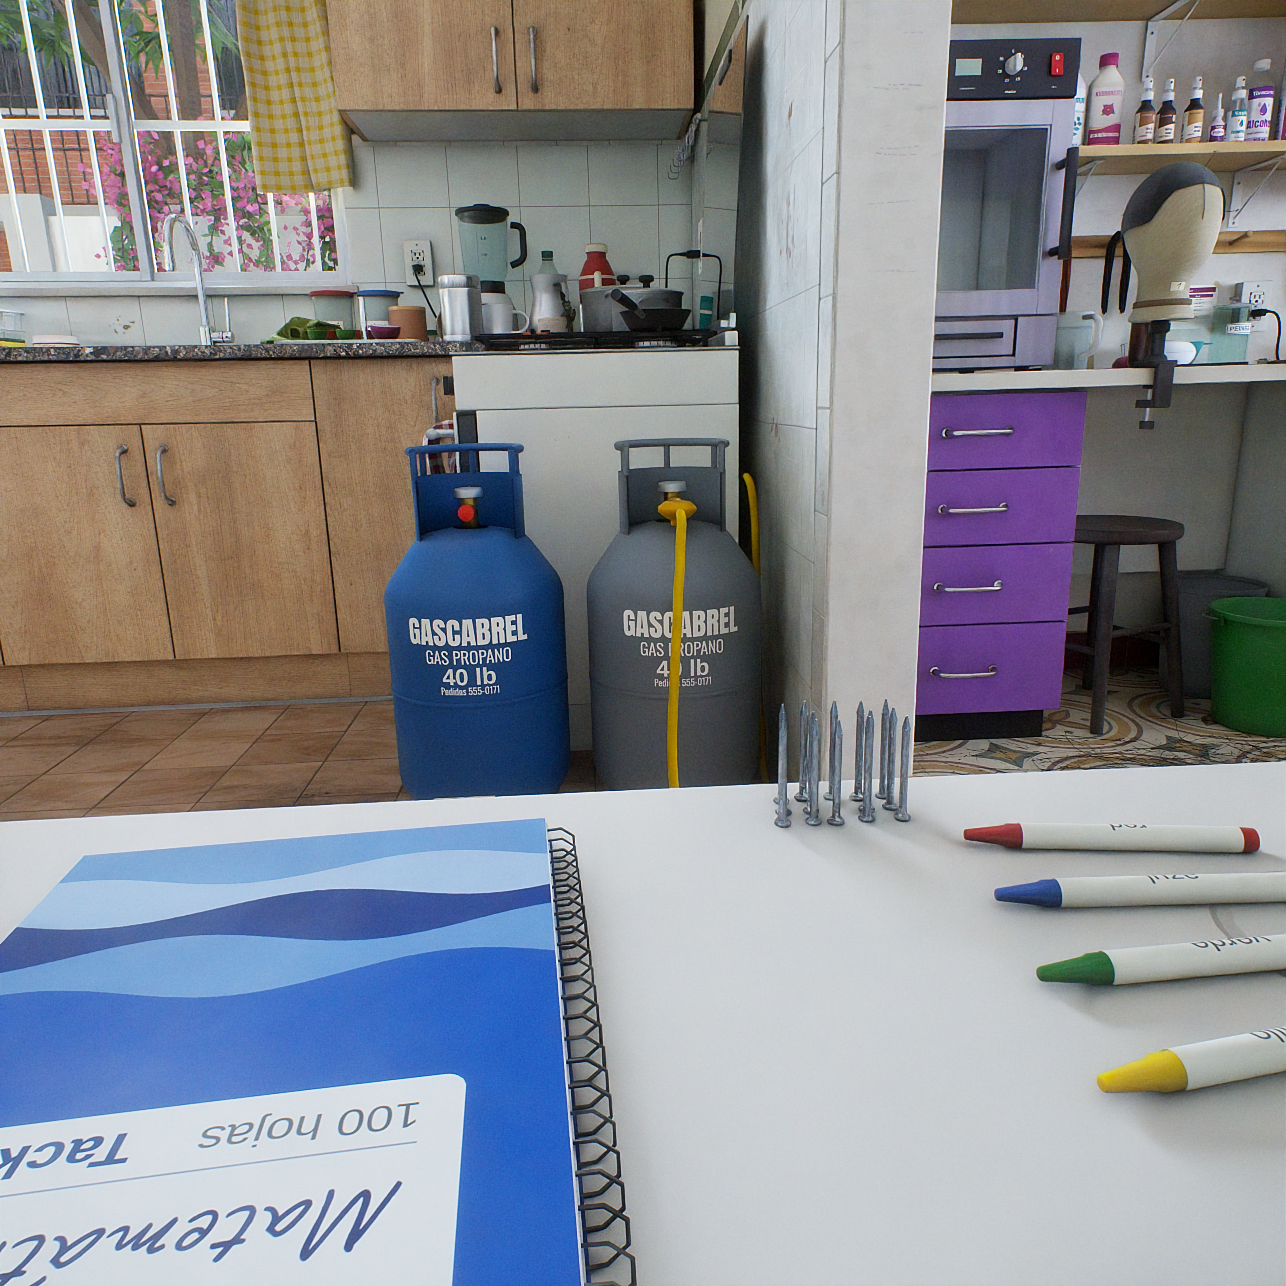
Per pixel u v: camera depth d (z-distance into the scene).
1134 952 0.249
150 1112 0.200
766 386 1.770
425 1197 0.177
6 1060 0.218
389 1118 0.196
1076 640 2.657
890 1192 0.187
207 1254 0.167
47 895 0.290
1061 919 0.280
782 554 1.681
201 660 2.509
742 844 0.330
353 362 2.296
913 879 0.304
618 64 2.424
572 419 1.806
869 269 1.297
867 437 1.350
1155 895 0.283
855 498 1.369
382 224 2.759
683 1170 0.193
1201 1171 0.191
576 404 1.800
